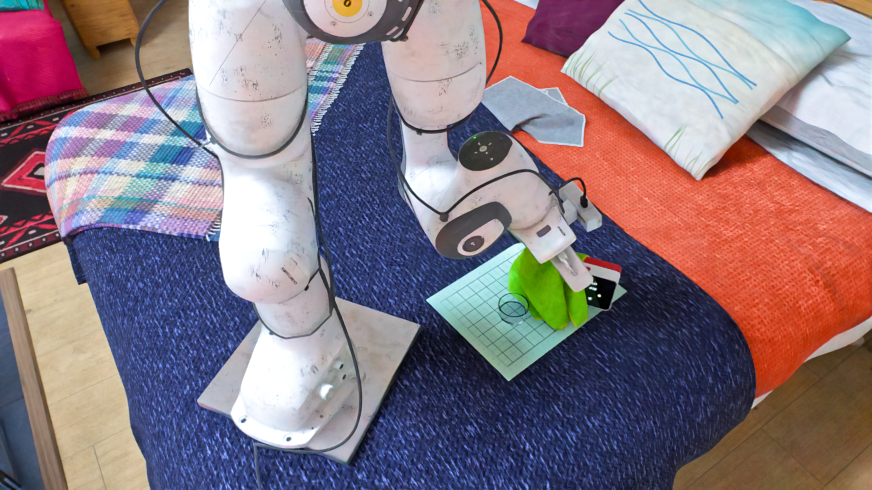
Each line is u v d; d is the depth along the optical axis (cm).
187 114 150.4
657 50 139.7
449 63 60.8
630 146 144.1
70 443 159.5
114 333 113.0
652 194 133.9
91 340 181.8
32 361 175.4
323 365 90.0
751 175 137.3
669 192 134.2
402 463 90.1
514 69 168.0
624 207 131.0
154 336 106.9
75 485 151.8
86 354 178.4
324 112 151.5
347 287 113.4
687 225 126.5
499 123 148.4
